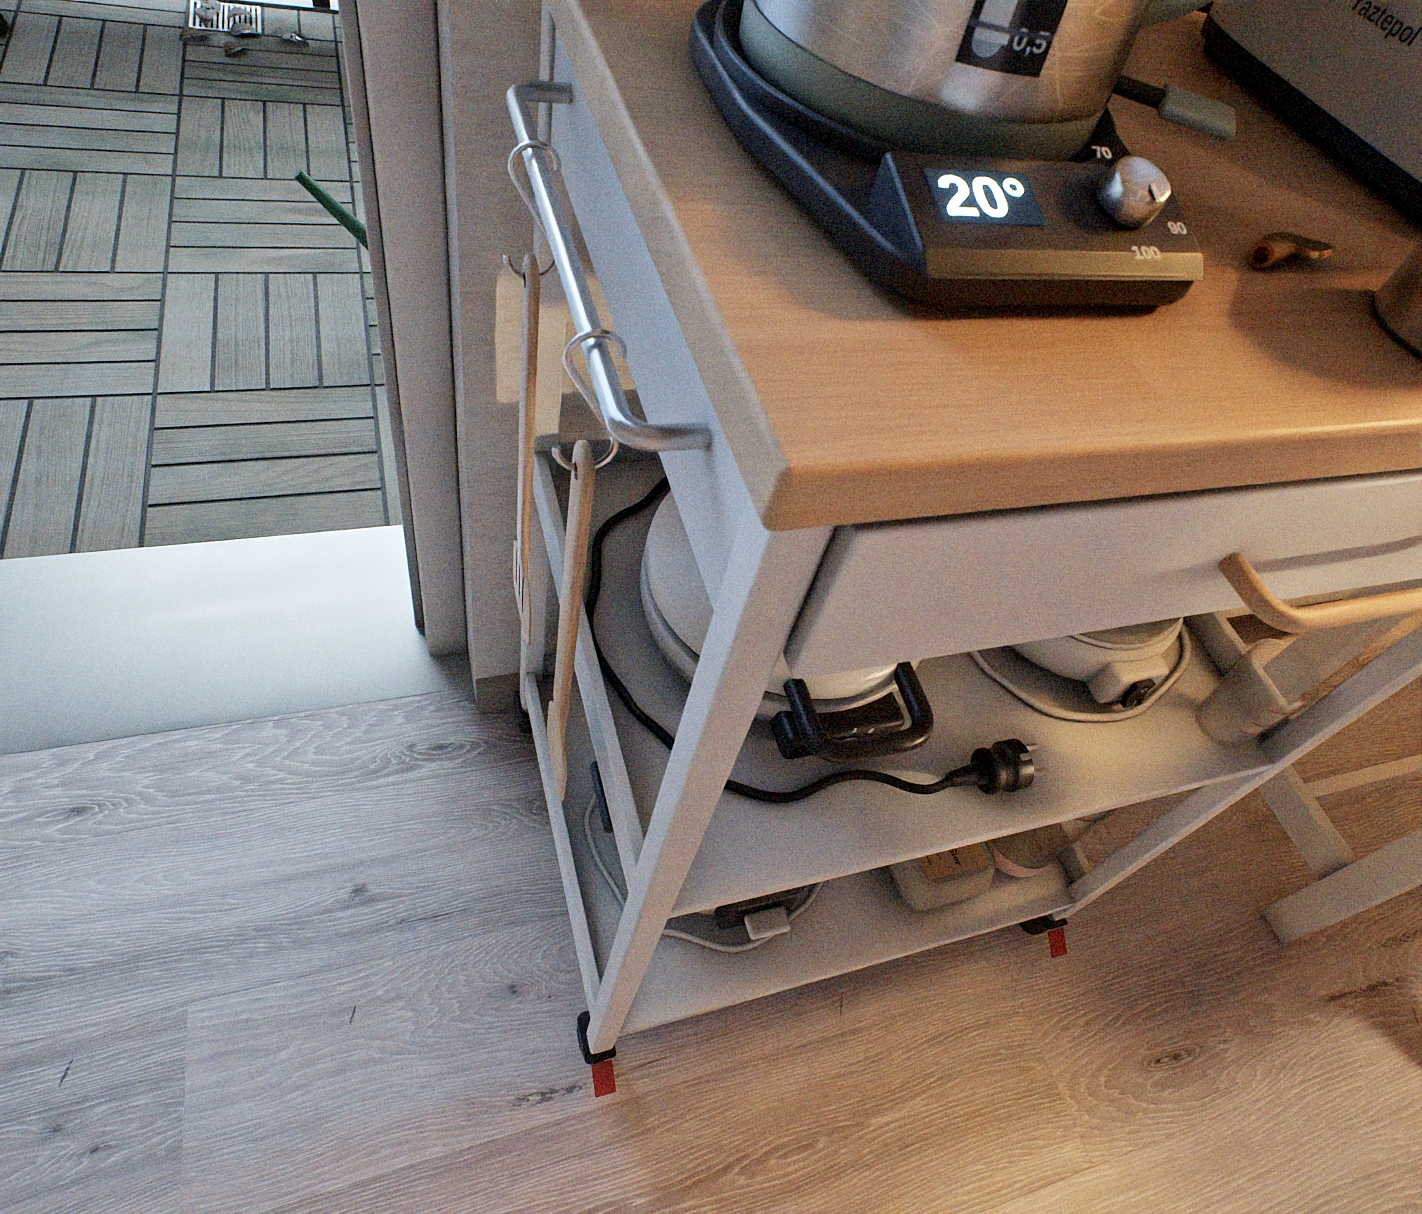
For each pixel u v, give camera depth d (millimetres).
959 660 727
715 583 339
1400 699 1464
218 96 1824
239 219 1599
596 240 453
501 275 665
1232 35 506
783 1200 866
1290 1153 991
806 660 324
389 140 637
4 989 841
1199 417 295
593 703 605
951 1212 889
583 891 883
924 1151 917
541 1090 881
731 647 320
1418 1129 1037
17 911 881
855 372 271
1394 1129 1031
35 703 1003
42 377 1289
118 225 1526
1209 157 436
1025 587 329
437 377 809
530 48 548
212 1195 781
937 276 283
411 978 917
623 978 645
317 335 1462
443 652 1142
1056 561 321
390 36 586
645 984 842
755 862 588
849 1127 917
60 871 910
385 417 1378
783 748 616
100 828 942
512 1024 911
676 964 859
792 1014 973
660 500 767
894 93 310
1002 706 708
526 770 1081
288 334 1446
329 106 1888
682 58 382
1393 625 999
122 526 1166
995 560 307
